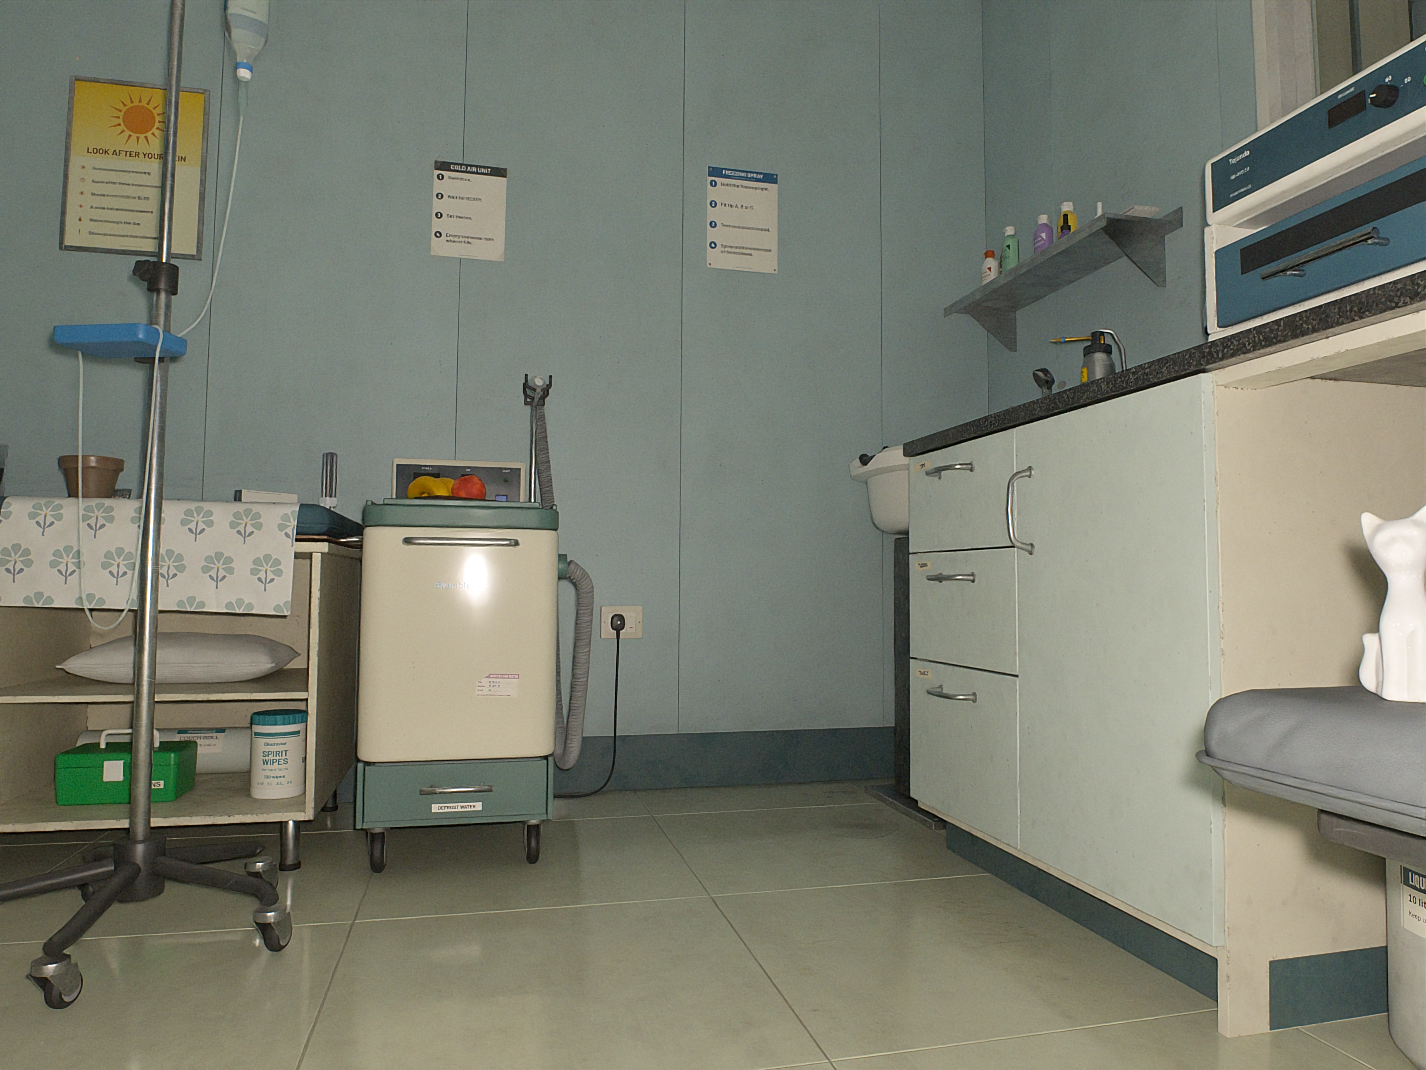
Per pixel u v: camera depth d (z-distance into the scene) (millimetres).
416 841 2000
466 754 1757
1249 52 1876
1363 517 559
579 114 2598
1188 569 1199
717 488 2632
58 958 1178
